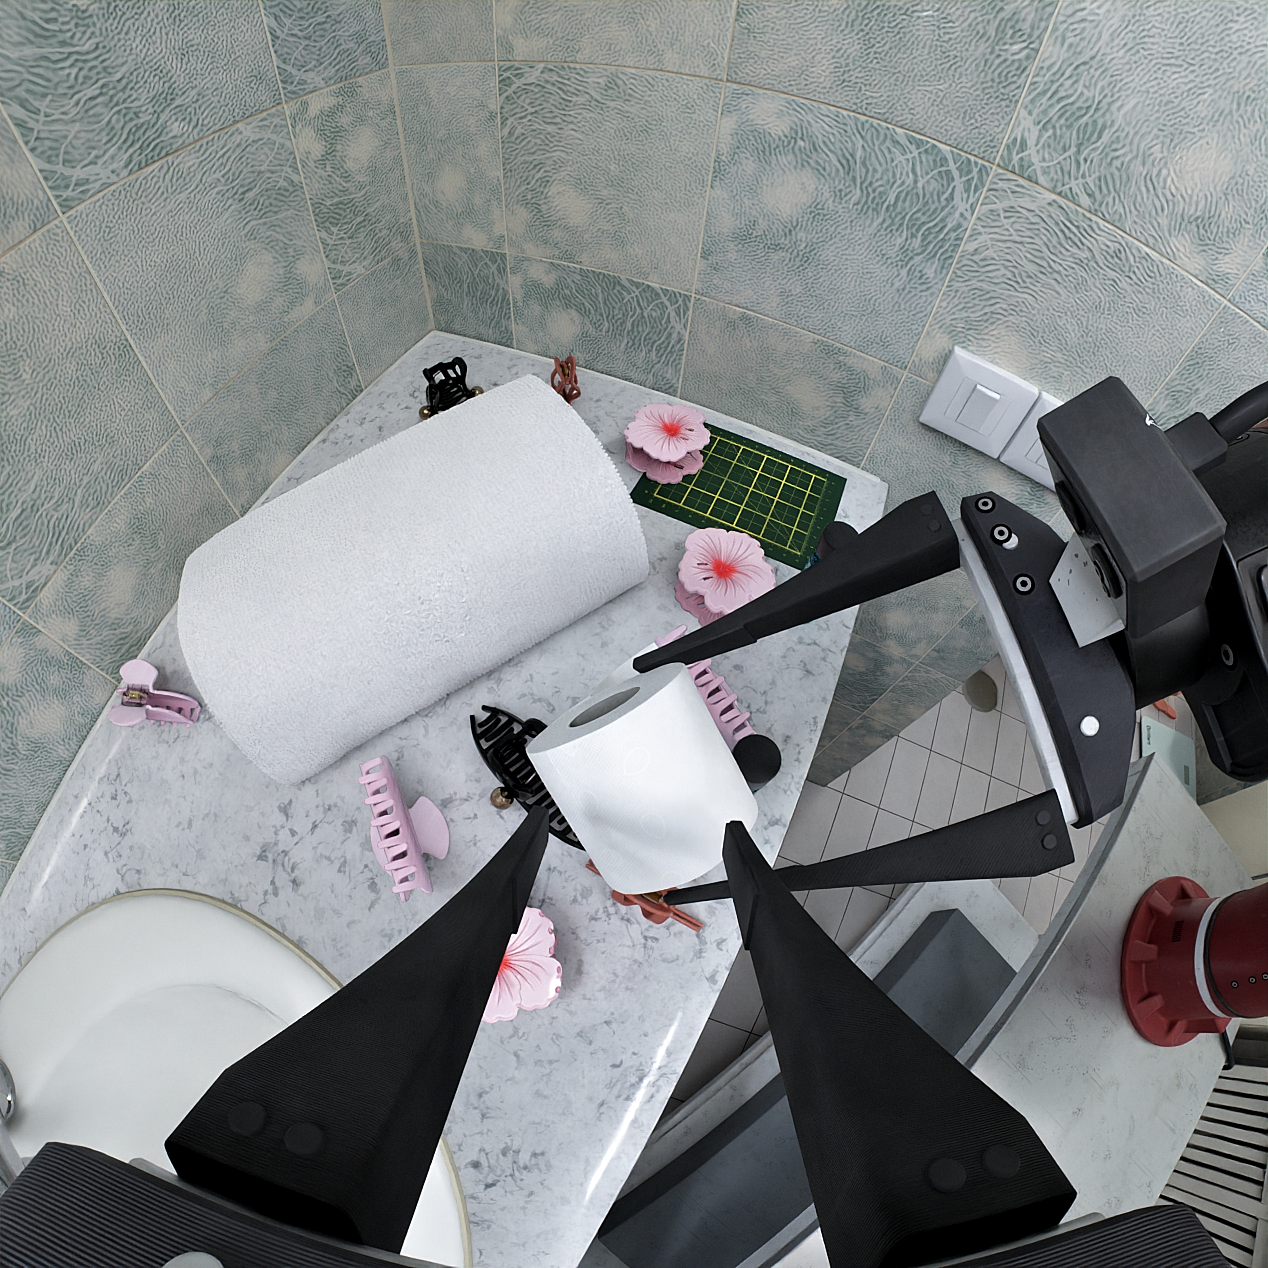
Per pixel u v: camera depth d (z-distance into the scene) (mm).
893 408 492
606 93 338
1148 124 195
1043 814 131
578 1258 233
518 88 350
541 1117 285
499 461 374
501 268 531
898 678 838
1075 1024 411
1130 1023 405
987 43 208
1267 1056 669
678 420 522
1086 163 239
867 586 196
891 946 944
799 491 541
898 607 713
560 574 390
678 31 277
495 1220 243
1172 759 1367
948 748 1379
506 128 388
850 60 257
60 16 124
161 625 422
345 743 362
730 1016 1054
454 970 75
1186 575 81
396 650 347
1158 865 495
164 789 357
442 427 400
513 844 128
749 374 534
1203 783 1318
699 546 457
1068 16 171
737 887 131
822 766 1219
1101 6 157
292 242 384
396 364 603
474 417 400
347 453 533
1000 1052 403
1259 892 333
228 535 351
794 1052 73
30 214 174
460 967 77
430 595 346
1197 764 1379
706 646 217
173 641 419
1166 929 425
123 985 269
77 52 143
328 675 328
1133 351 323
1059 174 255
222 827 352
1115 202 248
